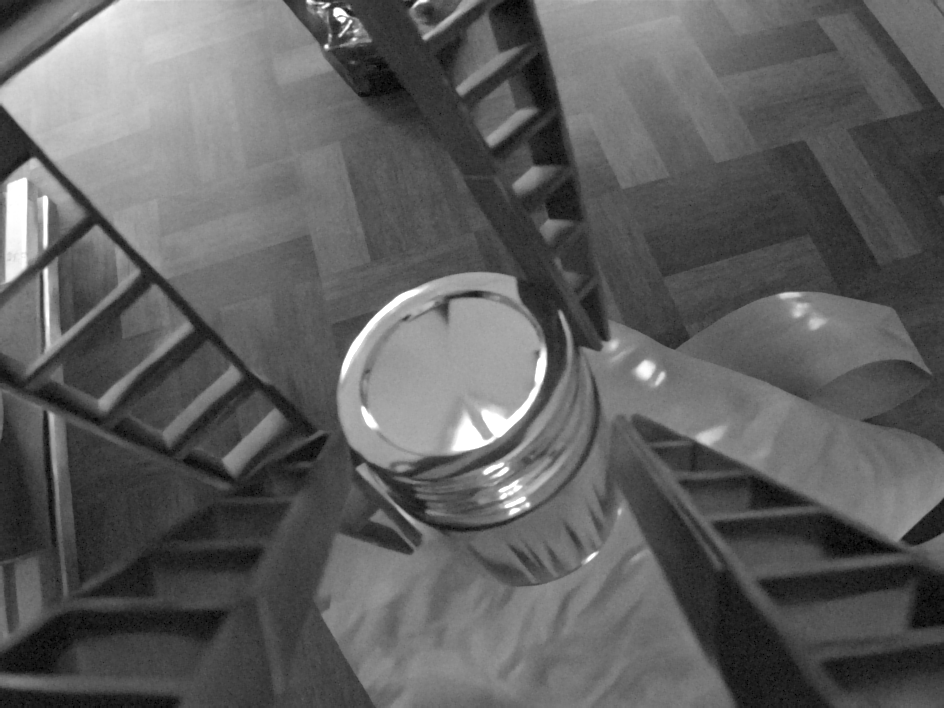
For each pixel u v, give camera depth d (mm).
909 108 448
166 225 458
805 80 463
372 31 136
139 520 383
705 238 422
